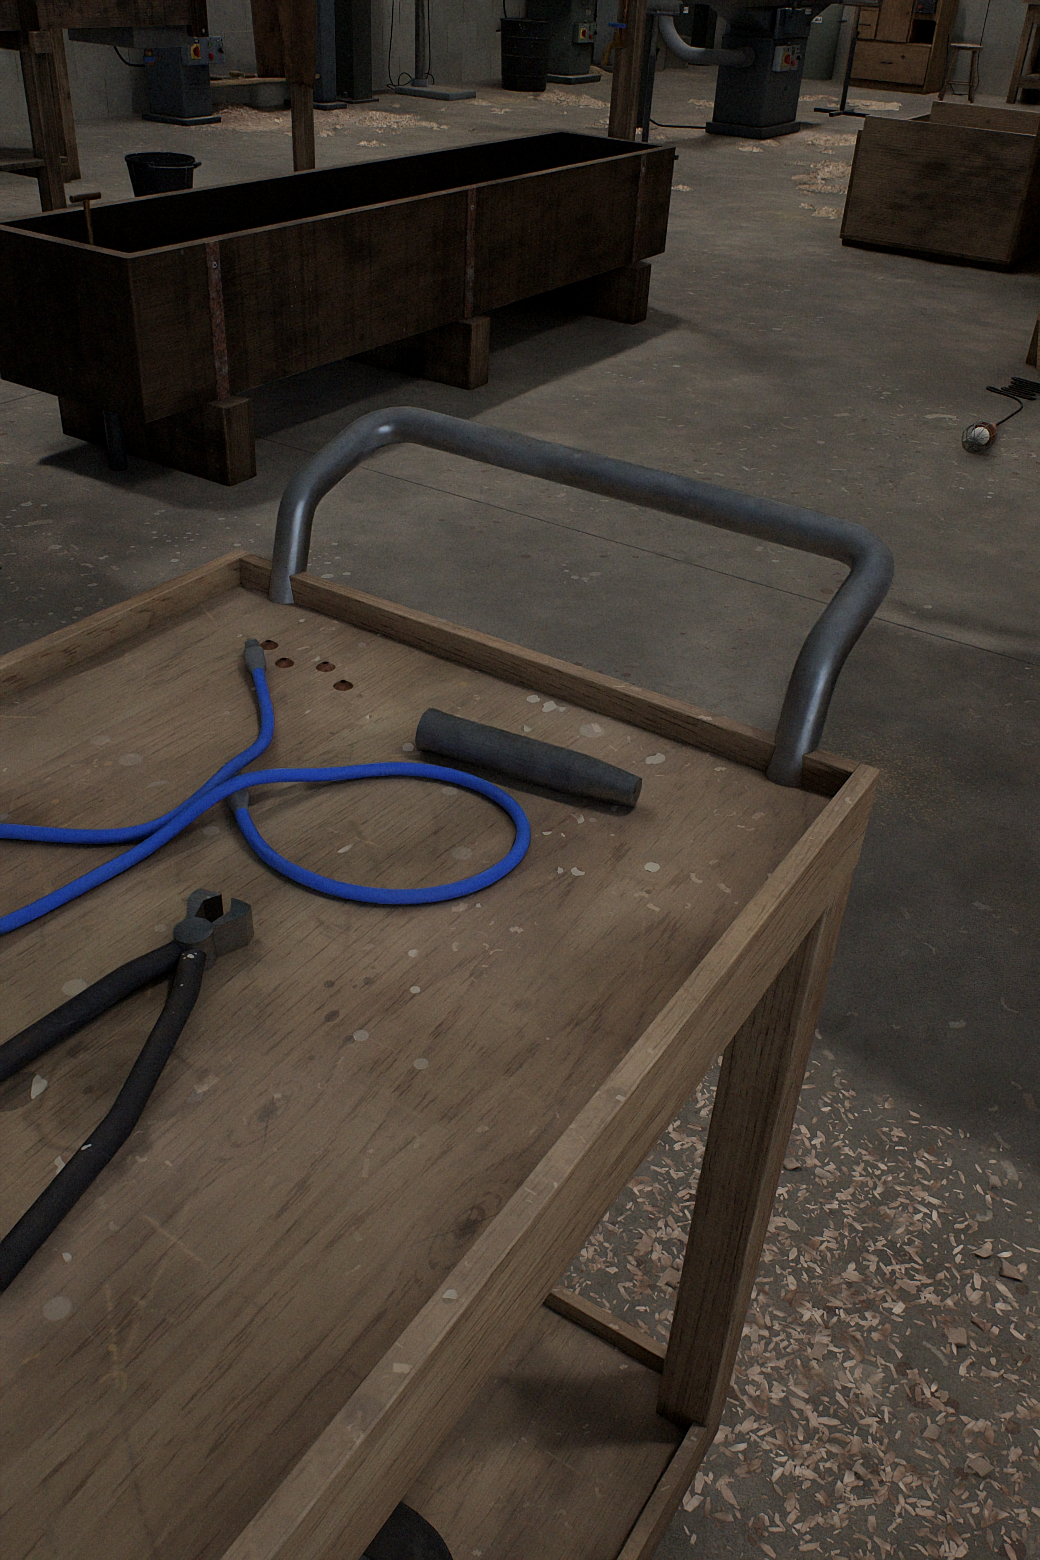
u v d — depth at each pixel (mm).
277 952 601
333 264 3325
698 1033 573
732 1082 833
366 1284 458
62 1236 468
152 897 629
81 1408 415
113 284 2831
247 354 3172
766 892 625
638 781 707
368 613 869
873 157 5856
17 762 721
